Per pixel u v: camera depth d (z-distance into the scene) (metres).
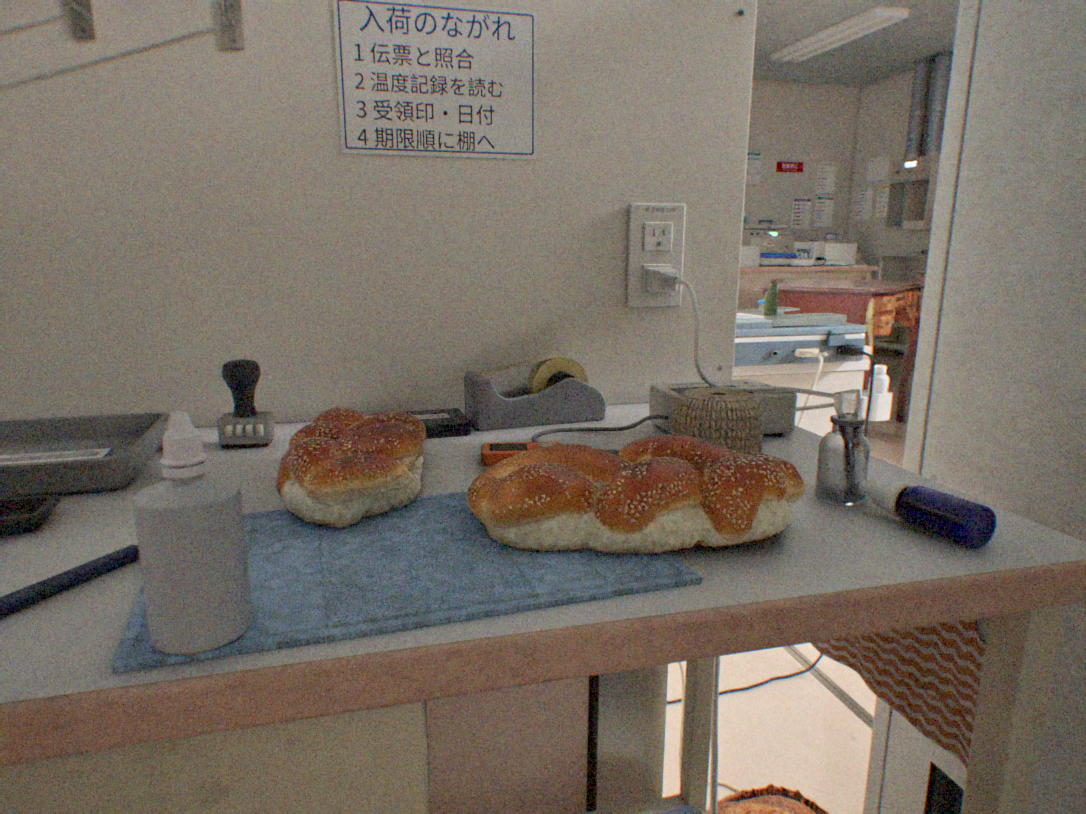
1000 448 0.752
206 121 0.717
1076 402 0.671
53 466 0.553
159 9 0.688
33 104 0.679
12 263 0.703
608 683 1.027
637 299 0.863
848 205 7.421
